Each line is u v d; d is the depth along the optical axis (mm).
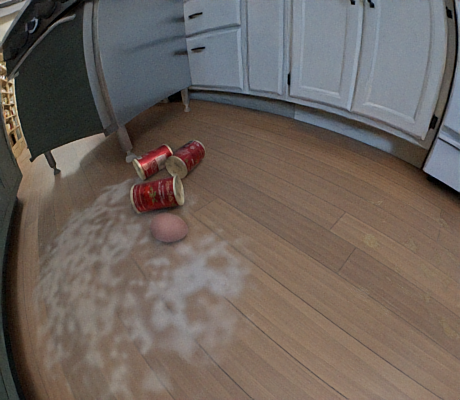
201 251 408
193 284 362
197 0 568
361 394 244
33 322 282
